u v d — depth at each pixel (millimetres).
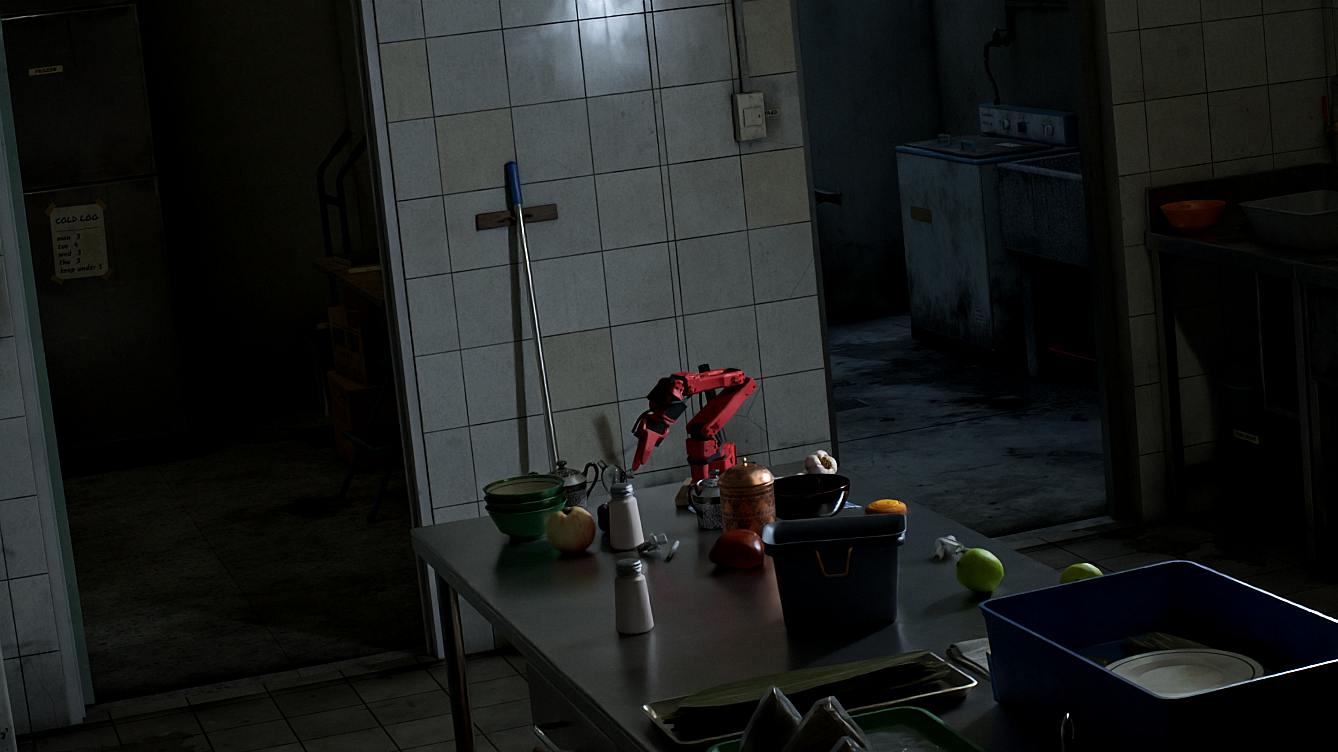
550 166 6555
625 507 4301
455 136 6467
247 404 10149
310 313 10196
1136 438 7194
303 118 10109
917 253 10113
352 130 10102
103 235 9160
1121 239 7119
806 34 10758
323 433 9607
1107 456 7304
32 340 6306
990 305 9538
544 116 6537
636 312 6669
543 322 6590
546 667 3767
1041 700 3207
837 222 10888
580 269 6608
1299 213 6416
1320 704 2955
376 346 8865
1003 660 3294
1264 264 6511
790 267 6795
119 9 9100
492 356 6555
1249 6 7167
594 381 6650
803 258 6804
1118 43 7043
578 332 6623
